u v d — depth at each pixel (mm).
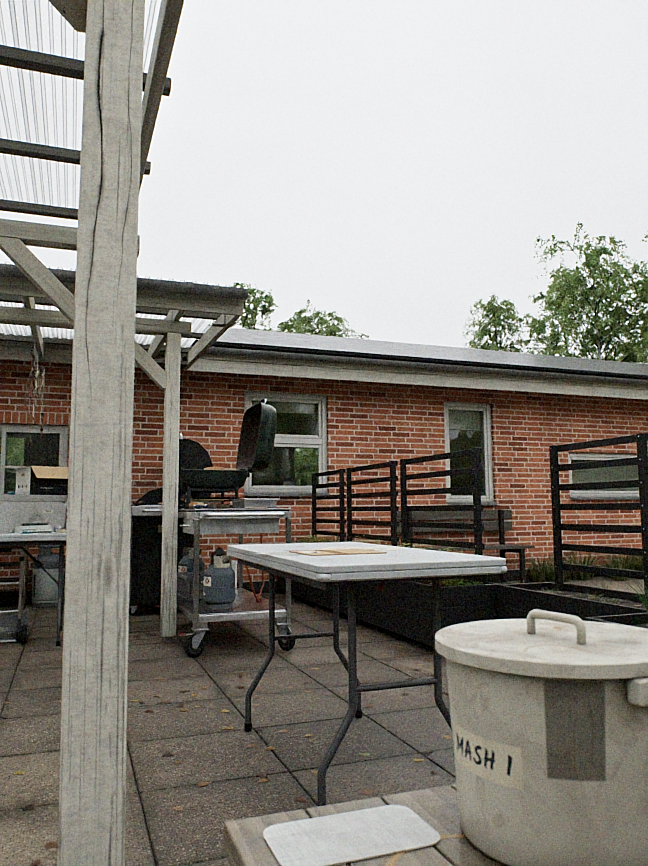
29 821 1950
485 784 836
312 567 1904
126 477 1084
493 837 825
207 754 2496
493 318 29676
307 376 7373
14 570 6545
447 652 882
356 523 6441
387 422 8090
